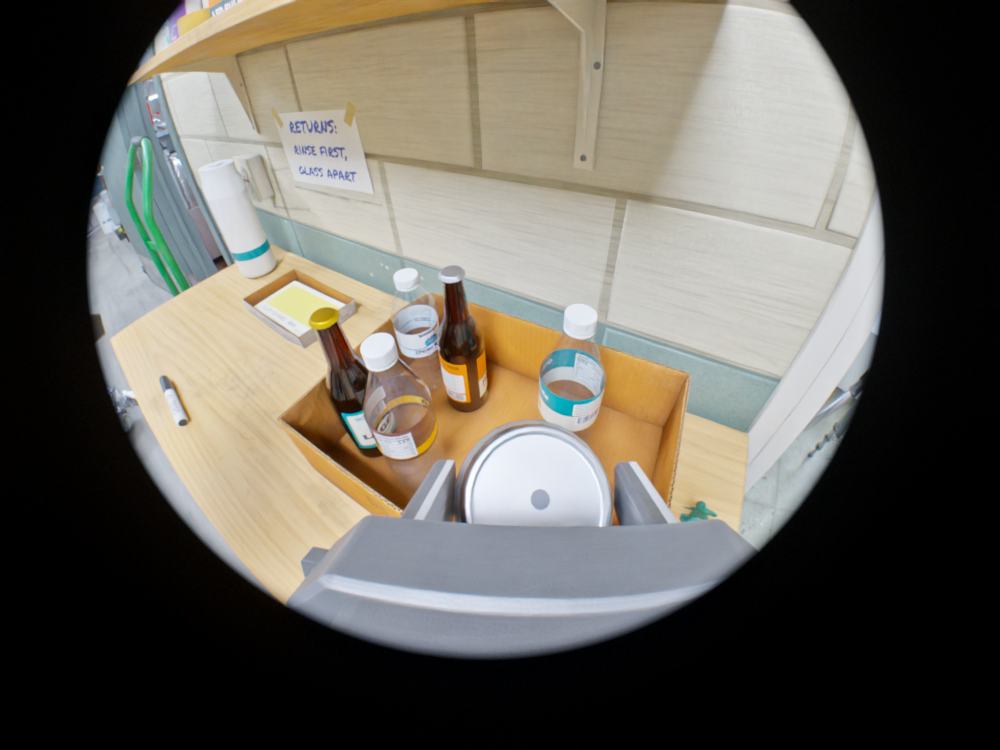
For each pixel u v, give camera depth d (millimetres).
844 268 296
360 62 495
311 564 78
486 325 529
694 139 324
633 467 128
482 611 56
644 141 351
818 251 305
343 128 585
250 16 250
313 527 370
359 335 647
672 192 360
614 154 374
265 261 817
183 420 476
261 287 795
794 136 274
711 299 393
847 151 252
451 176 514
